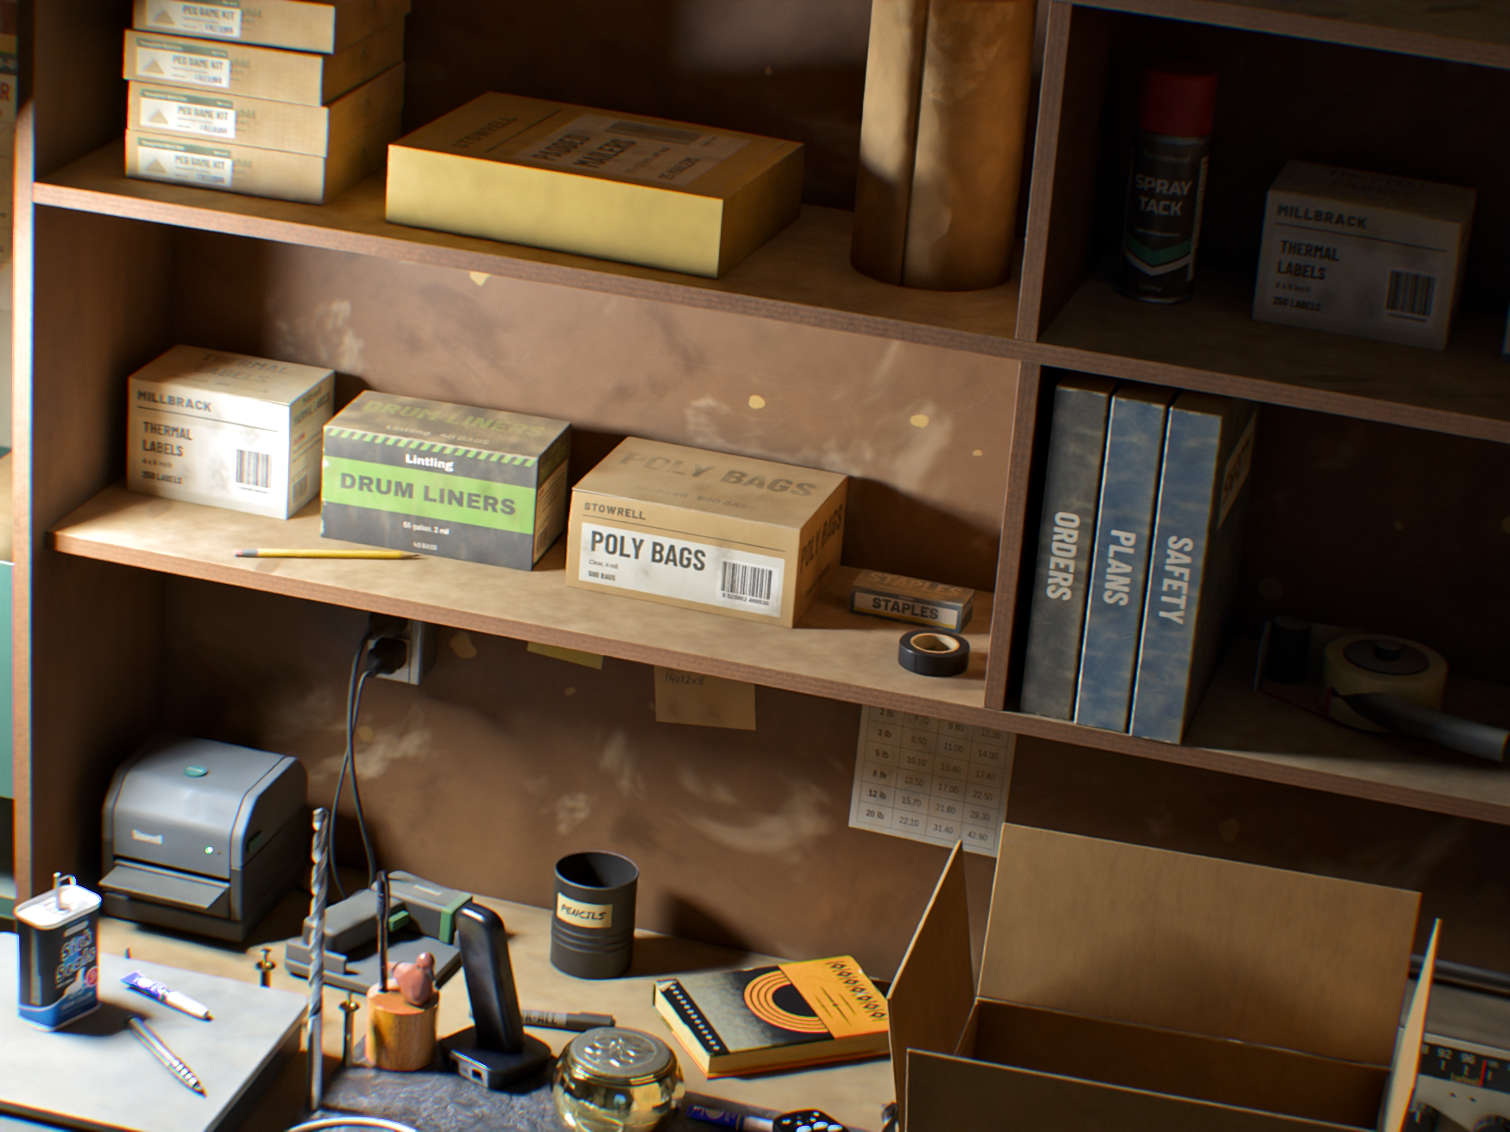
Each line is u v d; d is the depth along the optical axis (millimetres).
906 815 3428
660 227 3014
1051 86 2844
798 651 3160
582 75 3271
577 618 3192
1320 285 3001
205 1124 3023
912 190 3004
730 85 3233
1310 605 3241
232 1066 3118
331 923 3405
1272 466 3207
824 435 3322
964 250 3021
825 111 3216
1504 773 3029
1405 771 3018
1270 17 2775
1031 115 3162
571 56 3268
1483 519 3167
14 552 3270
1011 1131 2700
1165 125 2990
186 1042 3150
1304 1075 2999
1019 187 3188
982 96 2973
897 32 2968
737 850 3494
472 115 3181
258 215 3090
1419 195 3009
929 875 3444
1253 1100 3018
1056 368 3032
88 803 3487
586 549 3241
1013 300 3024
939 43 2954
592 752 3504
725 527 3194
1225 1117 2627
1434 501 3175
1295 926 2986
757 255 3089
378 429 3286
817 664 3137
